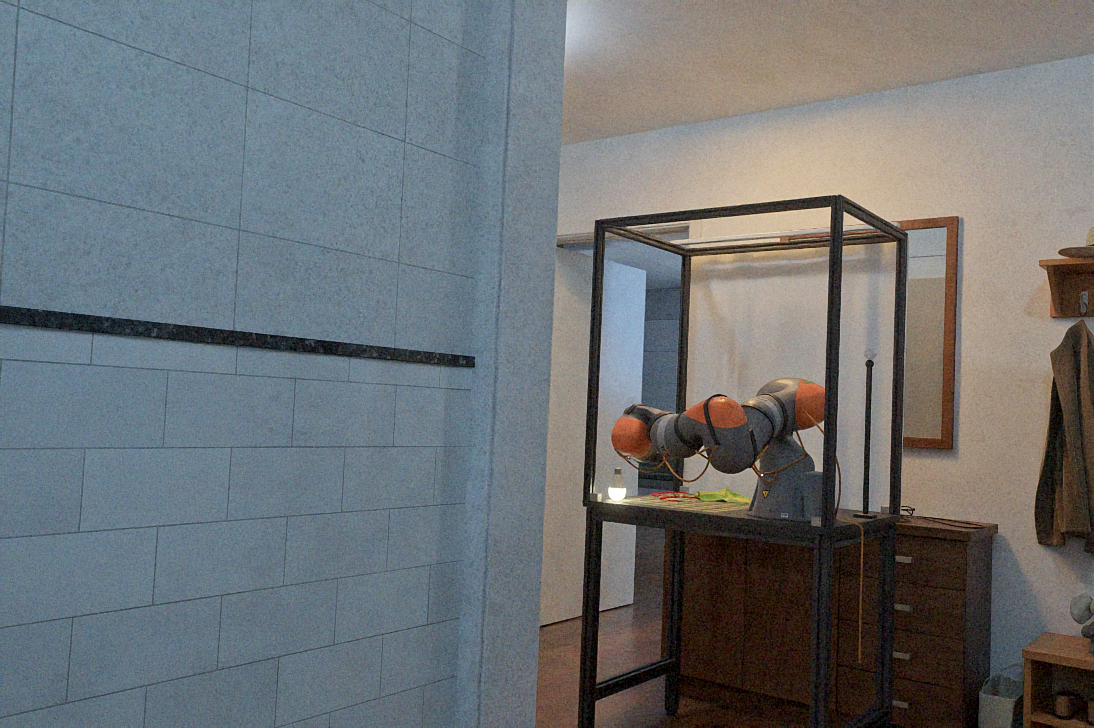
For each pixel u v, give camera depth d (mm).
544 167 1774
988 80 3761
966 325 3750
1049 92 3627
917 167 3904
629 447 2984
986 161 3745
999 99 3732
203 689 1279
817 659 2806
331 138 1448
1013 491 3611
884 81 3903
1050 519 3527
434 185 1624
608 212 4824
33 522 1105
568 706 3804
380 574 1527
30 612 1103
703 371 3829
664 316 10446
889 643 3260
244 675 1329
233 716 1316
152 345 1217
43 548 1114
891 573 3272
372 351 1502
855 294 3474
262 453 1349
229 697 1311
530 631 1750
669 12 3324
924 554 3411
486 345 1679
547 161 1781
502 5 1707
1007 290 3668
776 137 4291
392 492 1546
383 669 1534
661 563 7582
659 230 4691
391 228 1546
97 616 1165
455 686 1668
